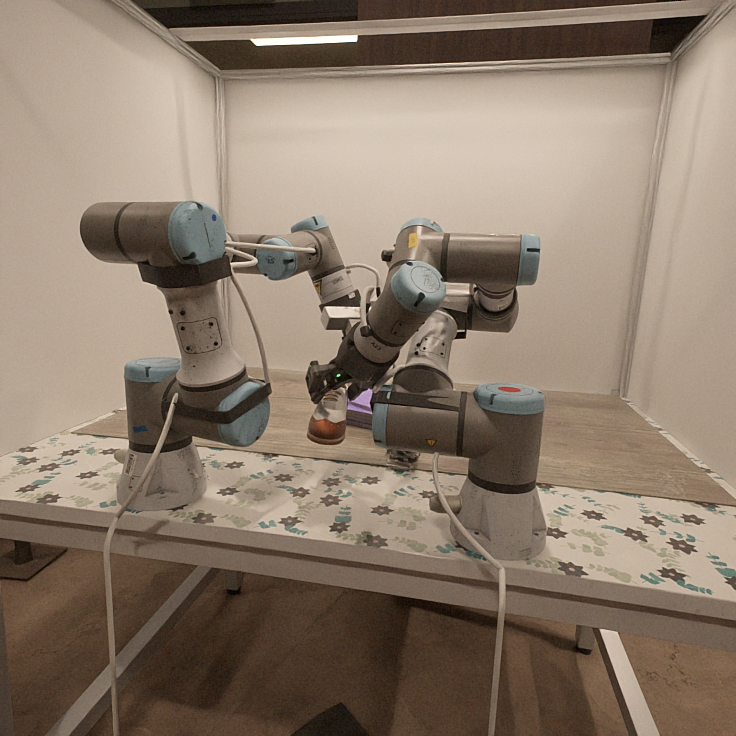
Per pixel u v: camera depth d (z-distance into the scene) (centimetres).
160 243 57.1
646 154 136.9
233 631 165.1
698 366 104.8
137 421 72.7
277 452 95.8
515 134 141.8
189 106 140.6
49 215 97.2
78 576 190.6
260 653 156.4
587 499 81.9
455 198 147.9
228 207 161.3
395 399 67.0
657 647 166.0
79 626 165.8
